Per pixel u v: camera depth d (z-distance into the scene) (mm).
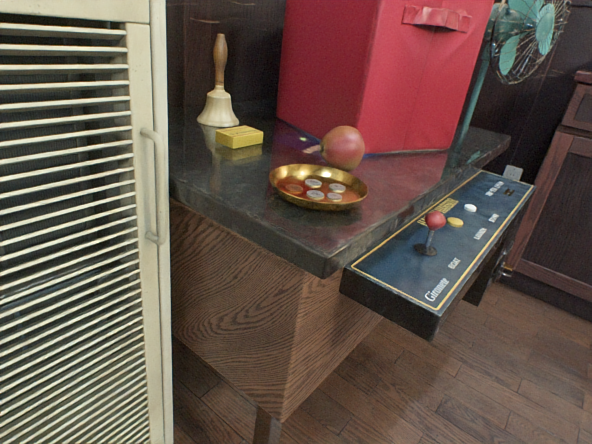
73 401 541
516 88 1719
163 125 488
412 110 726
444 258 607
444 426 977
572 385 1152
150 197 513
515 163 1804
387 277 541
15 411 487
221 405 951
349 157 587
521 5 1135
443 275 563
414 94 709
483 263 650
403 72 670
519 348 1264
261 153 673
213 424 906
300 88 786
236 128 695
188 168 573
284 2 1019
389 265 569
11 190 496
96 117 422
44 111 493
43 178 521
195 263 612
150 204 517
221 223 497
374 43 610
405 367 1132
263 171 600
